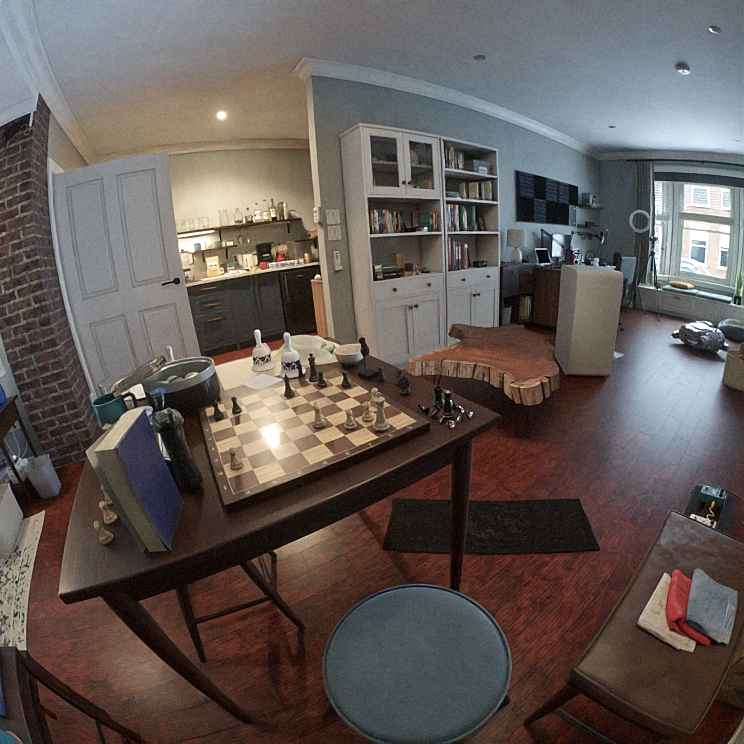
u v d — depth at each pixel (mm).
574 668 421
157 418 469
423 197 2571
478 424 675
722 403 1917
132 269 2094
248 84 2170
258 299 3867
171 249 2201
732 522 1000
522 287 3588
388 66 2170
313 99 2133
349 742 580
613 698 343
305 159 4150
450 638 514
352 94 2275
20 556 962
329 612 987
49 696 408
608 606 867
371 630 543
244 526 447
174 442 482
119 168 1796
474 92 2694
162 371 857
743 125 1745
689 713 231
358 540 1291
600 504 1316
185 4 953
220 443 624
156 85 1744
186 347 2474
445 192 2734
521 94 2647
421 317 2922
